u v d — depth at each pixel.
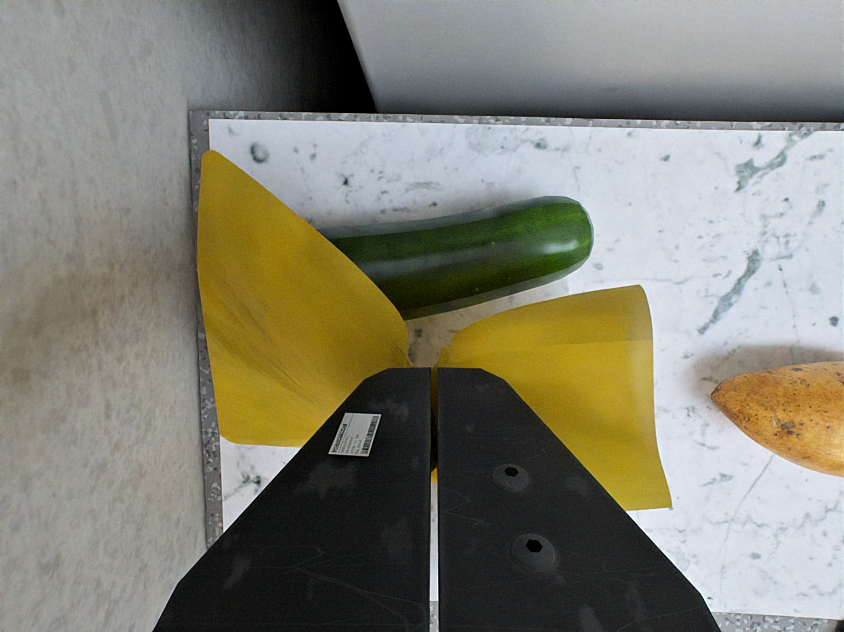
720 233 0.249
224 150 0.247
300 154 0.247
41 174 0.156
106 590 0.195
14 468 0.149
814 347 0.257
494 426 0.097
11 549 0.149
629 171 0.245
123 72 0.196
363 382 0.113
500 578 0.067
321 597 0.065
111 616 0.199
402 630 0.061
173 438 0.244
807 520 0.271
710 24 0.184
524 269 0.213
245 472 0.273
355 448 0.092
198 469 0.272
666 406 0.263
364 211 0.251
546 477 0.085
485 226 0.213
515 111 0.309
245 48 0.324
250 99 0.336
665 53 0.212
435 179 0.248
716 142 0.242
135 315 0.208
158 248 0.225
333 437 0.095
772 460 0.266
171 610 0.064
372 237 0.210
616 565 0.069
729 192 0.246
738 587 0.278
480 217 0.217
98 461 0.187
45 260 0.158
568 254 0.212
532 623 0.062
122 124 0.196
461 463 0.088
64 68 0.165
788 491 0.269
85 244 0.177
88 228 0.178
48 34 0.158
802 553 0.274
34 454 0.156
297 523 0.077
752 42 0.199
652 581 0.067
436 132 0.244
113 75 0.190
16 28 0.146
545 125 0.244
